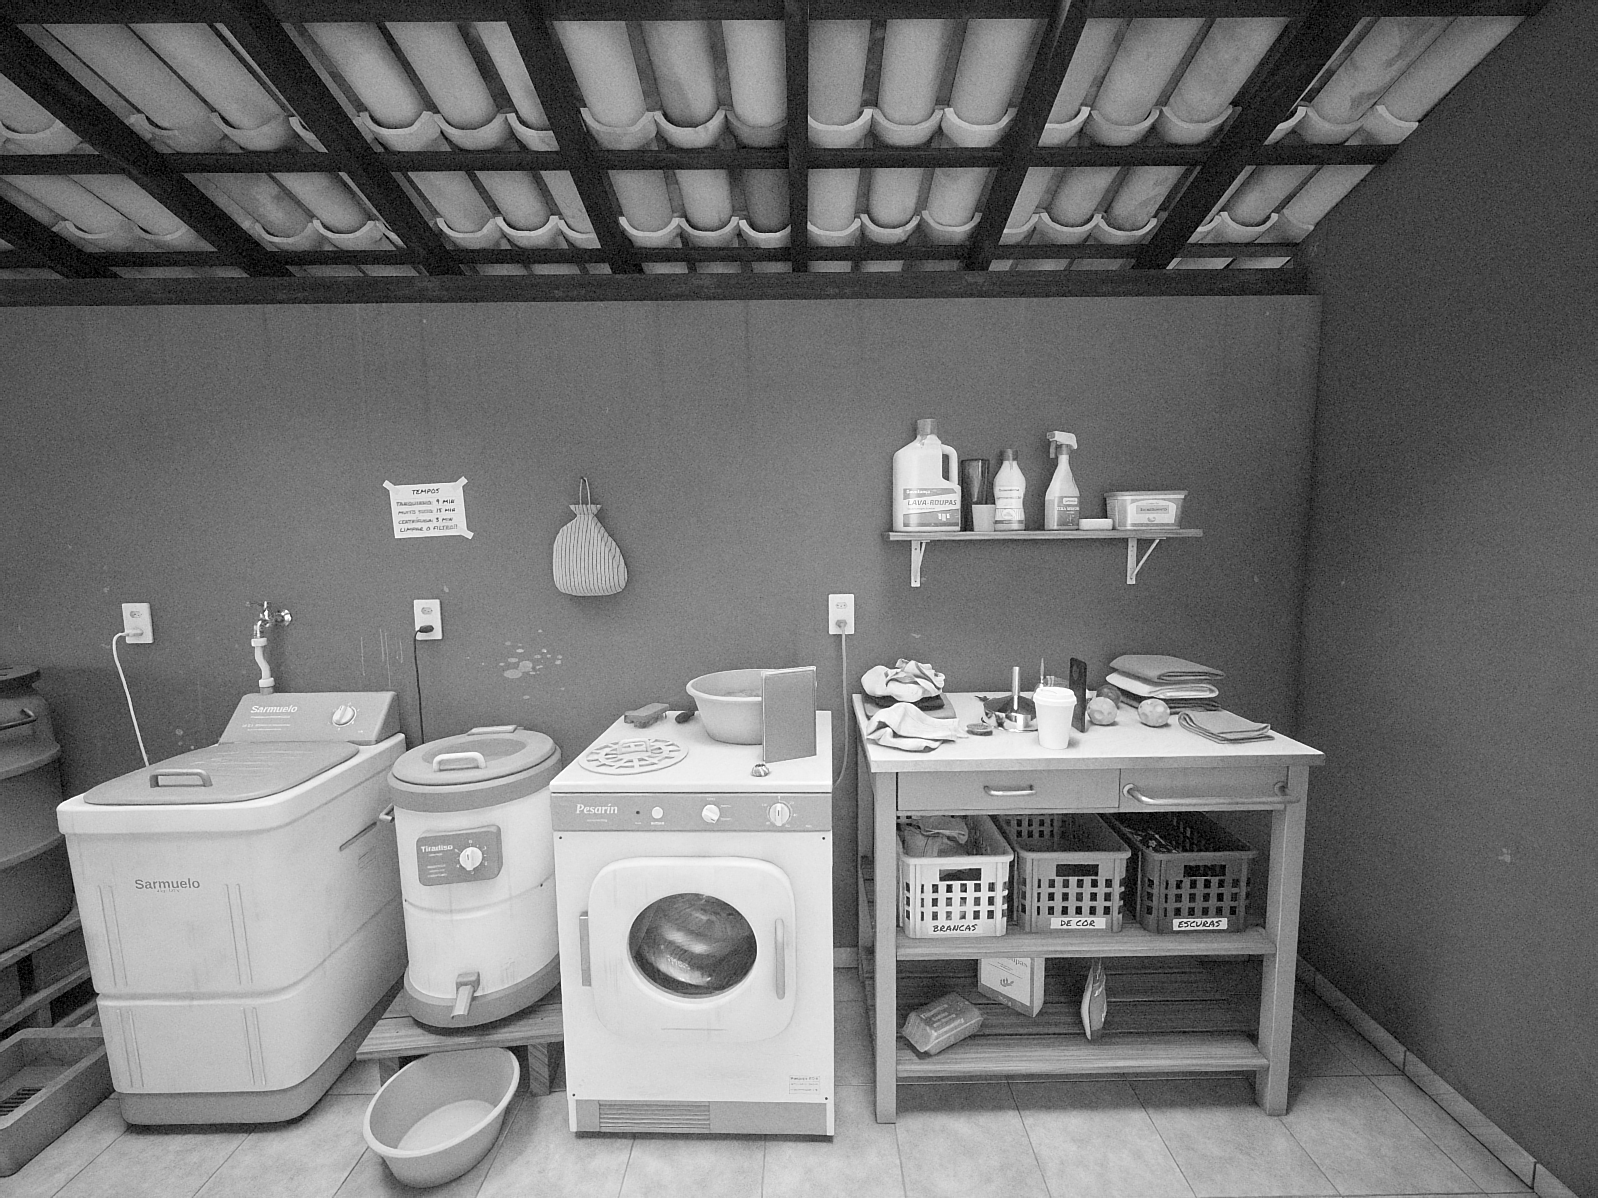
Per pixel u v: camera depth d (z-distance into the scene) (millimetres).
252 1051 1517
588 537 1914
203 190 1807
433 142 1662
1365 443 1781
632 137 1621
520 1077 1706
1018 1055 1586
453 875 1571
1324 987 1934
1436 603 1587
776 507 1968
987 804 1483
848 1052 1774
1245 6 1334
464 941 1609
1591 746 1278
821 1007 1471
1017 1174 1436
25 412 1920
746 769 1494
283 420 1929
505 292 1958
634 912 1419
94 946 1482
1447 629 1560
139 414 1924
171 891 1463
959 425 1949
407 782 1588
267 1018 1509
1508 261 1416
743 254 2009
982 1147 1499
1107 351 1931
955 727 1606
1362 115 1634
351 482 1949
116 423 1926
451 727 2026
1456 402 1532
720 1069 1493
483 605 1989
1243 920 1570
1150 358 1935
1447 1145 1491
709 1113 1512
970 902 1565
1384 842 1738
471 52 1498
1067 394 1943
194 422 1927
